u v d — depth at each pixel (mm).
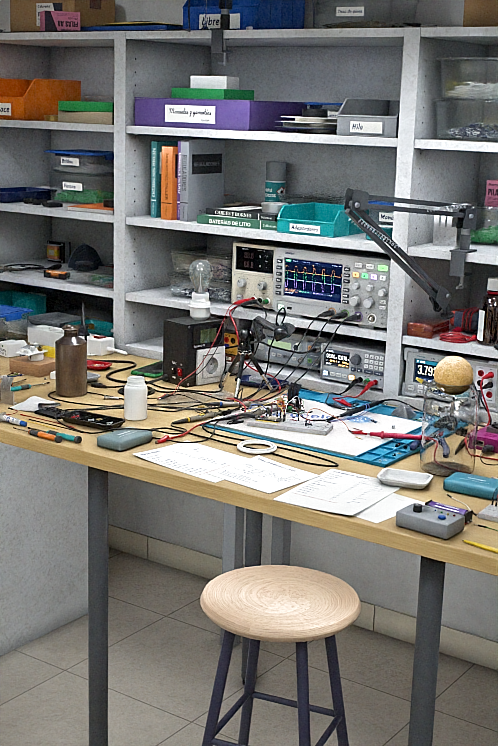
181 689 2807
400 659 2993
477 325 2530
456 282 2716
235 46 3047
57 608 3096
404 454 2177
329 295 2635
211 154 2893
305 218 2776
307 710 2129
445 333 2500
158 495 3530
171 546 3524
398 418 2426
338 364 2649
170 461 2113
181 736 2600
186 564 3501
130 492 3596
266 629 2064
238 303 2720
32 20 3189
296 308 2692
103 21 3204
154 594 3341
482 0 2393
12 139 3370
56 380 2553
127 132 2874
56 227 3549
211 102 2732
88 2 3142
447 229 2513
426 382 2411
